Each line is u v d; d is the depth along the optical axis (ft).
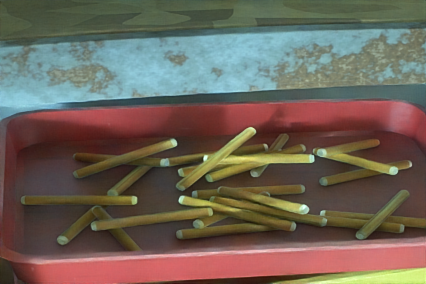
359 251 2.872
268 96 3.911
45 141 3.598
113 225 3.022
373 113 3.674
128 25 2.155
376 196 3.310
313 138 3.663
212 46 2.141
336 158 3.472
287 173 3.435
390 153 3.572
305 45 2.174
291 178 3.405
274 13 2.231
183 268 2.856
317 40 2.171
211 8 2.256
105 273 2.840
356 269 2.933
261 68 2.196
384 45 2.204
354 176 3.382
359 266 2.924
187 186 3.314
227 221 3.167
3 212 2.972
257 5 2.278
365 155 3.556
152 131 3.624
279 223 3.069
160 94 2.199
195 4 2.279
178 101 3.862
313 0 2.318
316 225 3.094
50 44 2.078
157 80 2.175
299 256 2.863
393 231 3.107
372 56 2.218
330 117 3.665
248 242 3.065
